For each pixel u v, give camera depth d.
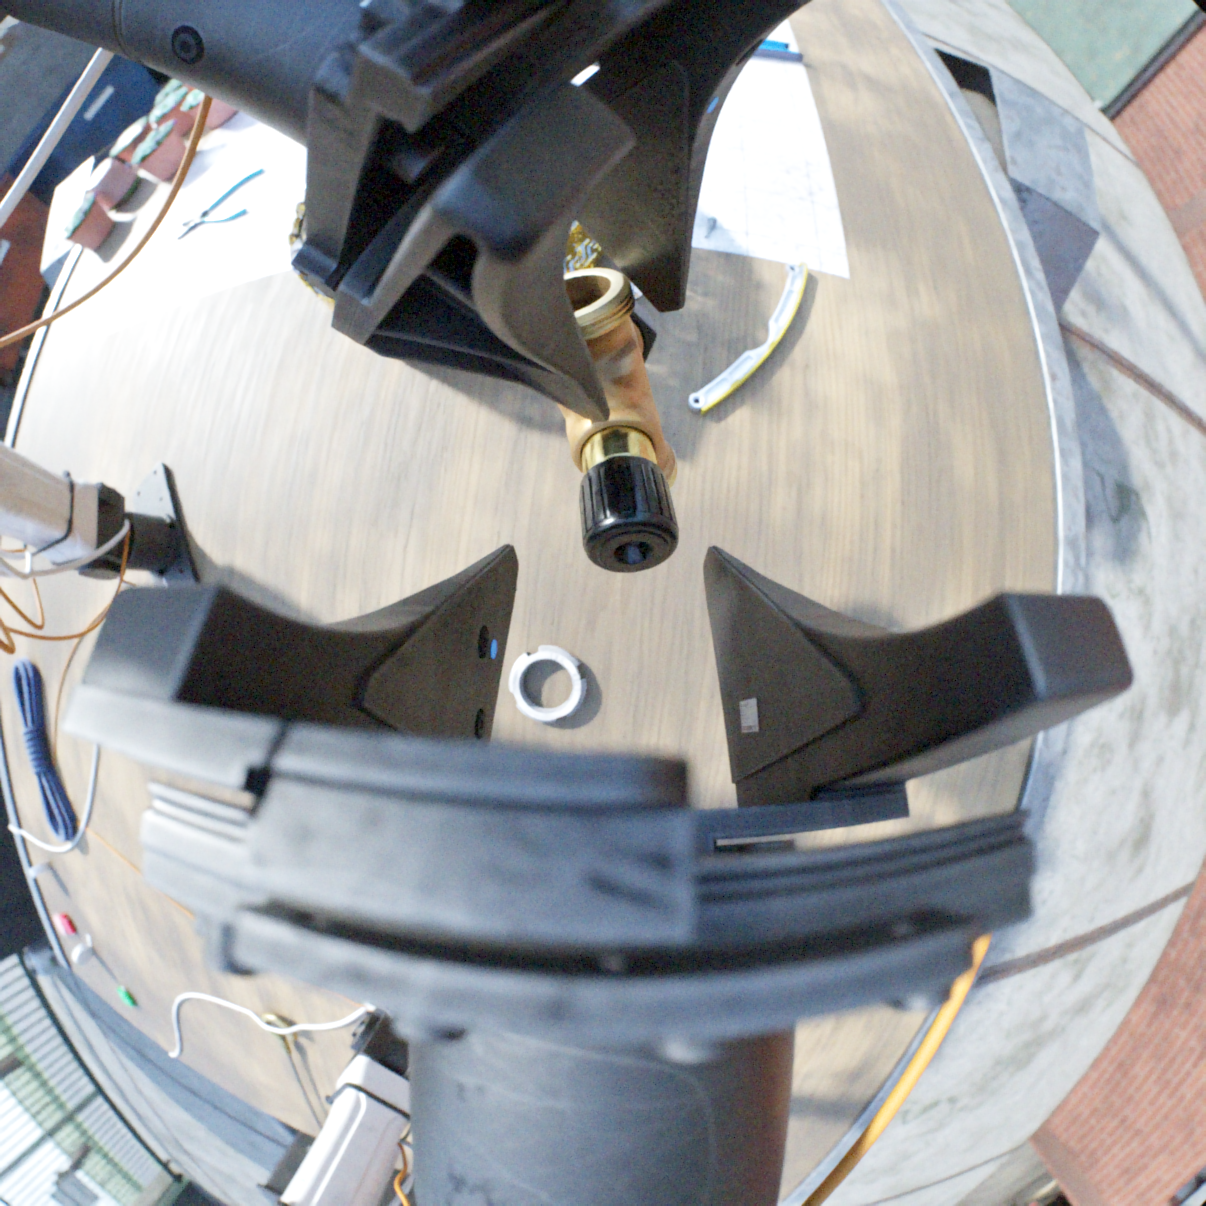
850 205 0.342
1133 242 0.728
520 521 0.366
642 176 0.088
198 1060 0.418
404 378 0.371
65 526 0.210
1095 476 0.798
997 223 0.327
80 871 0.422
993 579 0.341
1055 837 0.814
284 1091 0.402
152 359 0.394
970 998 0.828
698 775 0.359
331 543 0.376
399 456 0.371
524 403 0.364
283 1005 0.393
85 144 0.627
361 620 0.075
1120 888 0.784
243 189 0.386
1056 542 0.330
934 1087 0.830
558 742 0.366
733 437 0.355
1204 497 0.745
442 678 0.088
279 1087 0.403
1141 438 0.775
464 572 0.110
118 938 0.419
